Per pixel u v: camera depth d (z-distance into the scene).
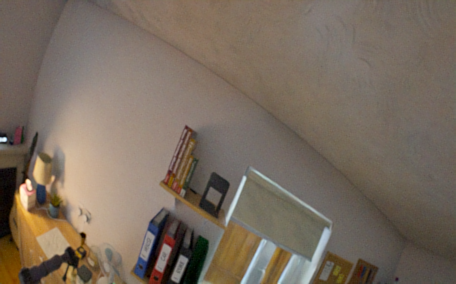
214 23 0.599
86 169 0.996
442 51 0.106
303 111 0.779
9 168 0.610
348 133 0.642
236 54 0.719
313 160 1.150
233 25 0.549
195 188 1.073
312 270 1.166
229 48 0.702
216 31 0.638
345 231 1.176
